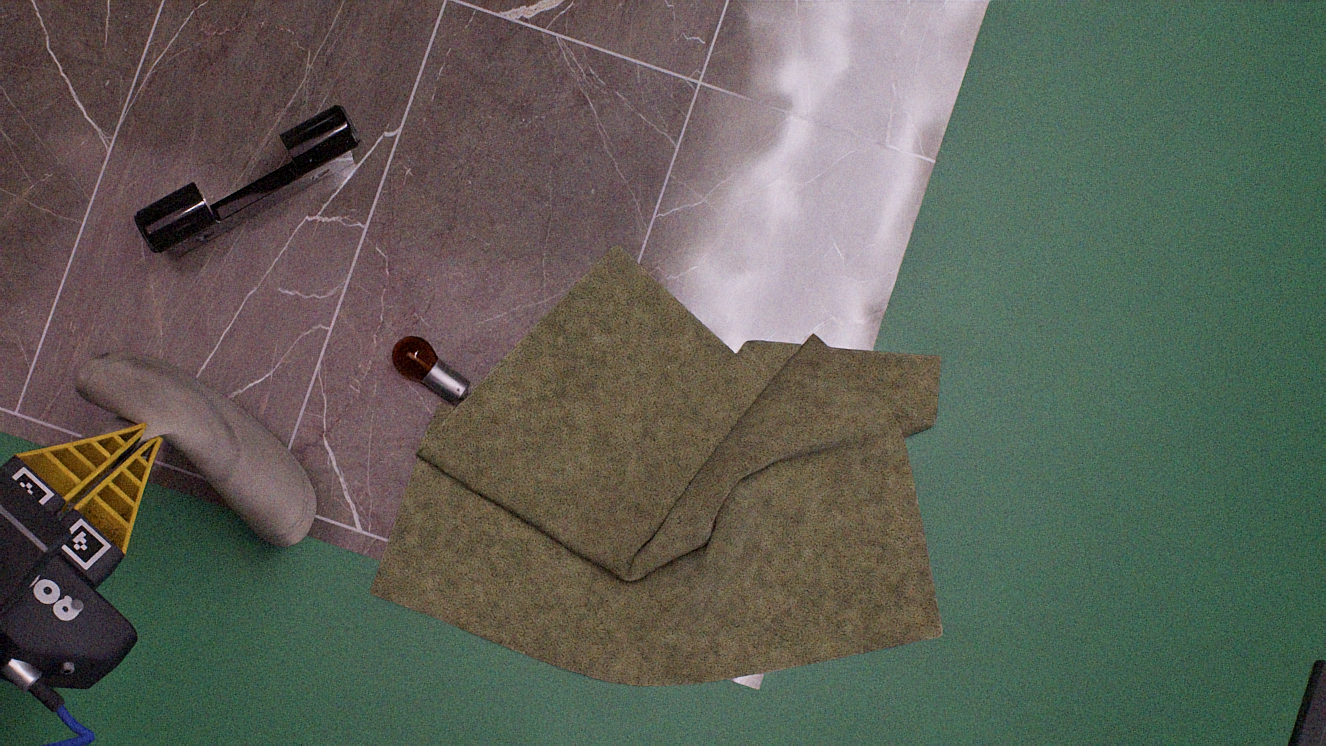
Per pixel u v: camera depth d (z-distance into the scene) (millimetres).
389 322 1329
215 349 1328
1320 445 1325
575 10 1340
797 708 1316
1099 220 1334
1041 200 1334
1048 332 1329
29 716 1315
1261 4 1342
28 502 955
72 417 1325
